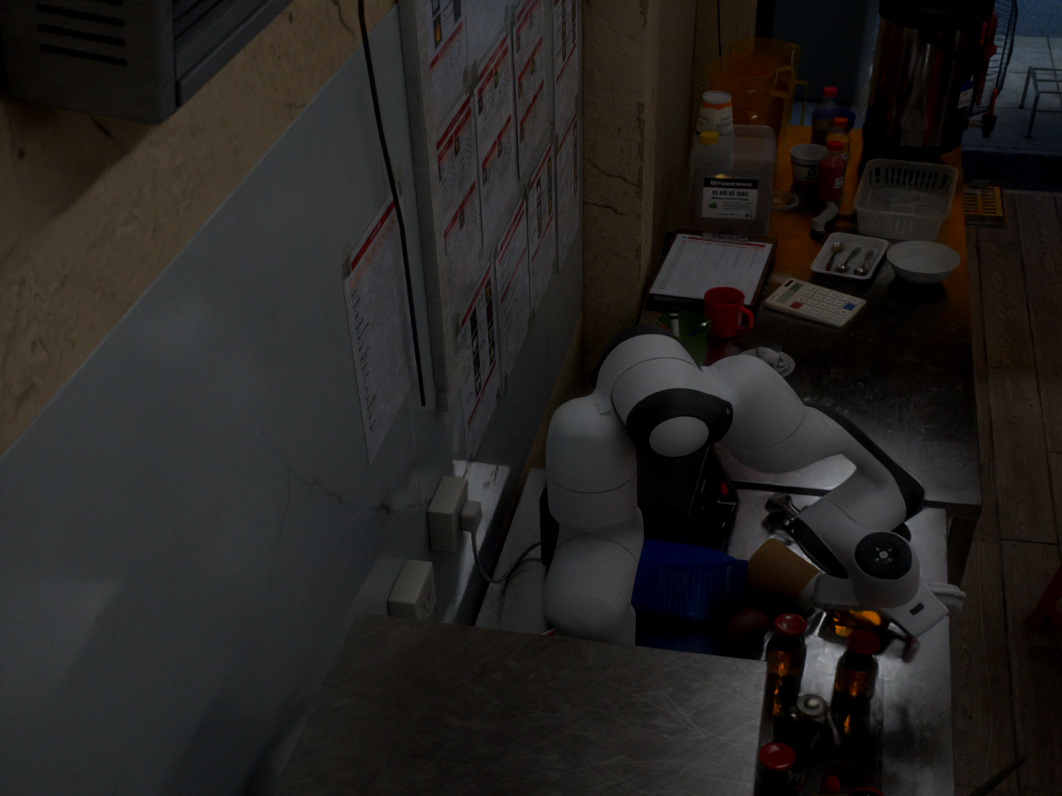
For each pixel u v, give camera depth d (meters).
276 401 1.298
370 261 1.521
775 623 2.038
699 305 3.020
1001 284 4.500
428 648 1.208
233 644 1.267
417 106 1.587
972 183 3.715
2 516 0.862
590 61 2.676
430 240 1.709
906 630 1.911
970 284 4.504
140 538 1.054
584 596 1.777
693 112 4.981
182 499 1.120
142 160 0.992
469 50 1.823
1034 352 4.172
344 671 1.188
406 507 1.802
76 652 0.977
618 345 1.725
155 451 1.061
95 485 0.974
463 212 1.900
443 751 1.114
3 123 0.818
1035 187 5.051
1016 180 5.101
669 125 4.358
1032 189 5.039
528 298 2.424
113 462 0.996
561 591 1.790
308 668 1.488
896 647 2.172
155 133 1.006
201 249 1.097
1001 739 2.964
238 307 1.183
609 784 1.083
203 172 1.093
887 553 1.808
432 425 1.882
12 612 0.887
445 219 1.811
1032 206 4.933
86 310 0.940
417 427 1.807
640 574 2.164
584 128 2.776
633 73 2.676
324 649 1.535
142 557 1.061
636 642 2.016
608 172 2.832
